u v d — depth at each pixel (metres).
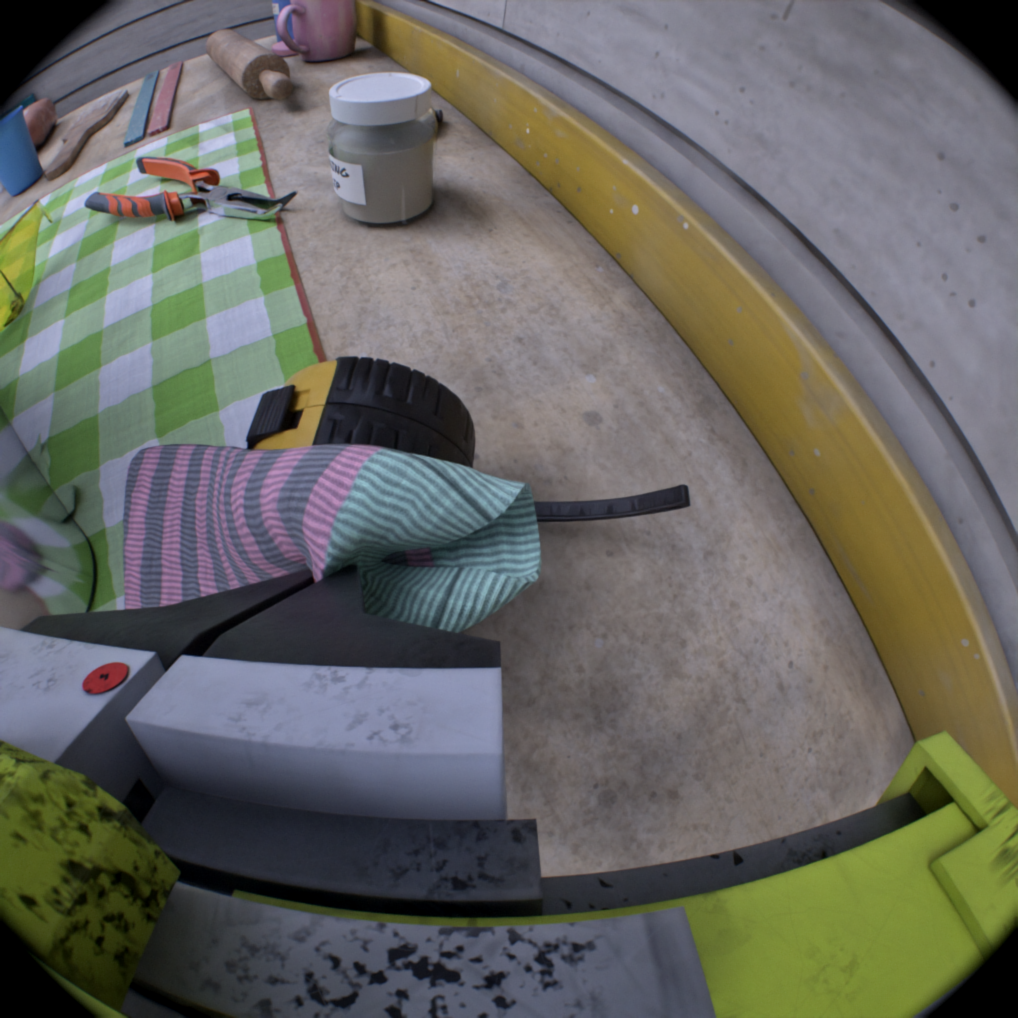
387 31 0.347
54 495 0.146
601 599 0.171
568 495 0.185
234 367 0.187
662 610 0.172
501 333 0.213
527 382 0.204
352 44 0.363
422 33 0.293
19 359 0.172
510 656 0.158
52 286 0.195
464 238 0.239
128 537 0.135
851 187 0.122
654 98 0.178
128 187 0.240
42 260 0.204
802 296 0.169
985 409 0.112
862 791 0.151
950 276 0.105
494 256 0.236
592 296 0.233
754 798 0.147
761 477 0.203
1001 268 0.085
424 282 0.221
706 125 0.163
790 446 0.191
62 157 0.249
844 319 0.155
